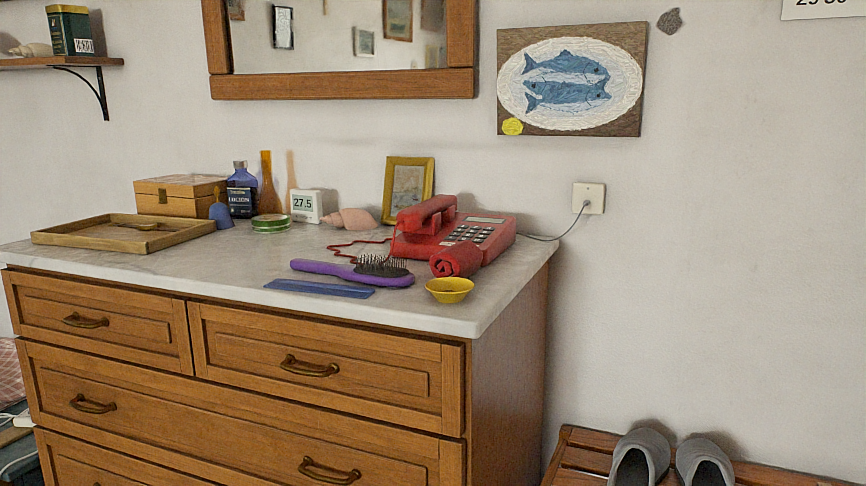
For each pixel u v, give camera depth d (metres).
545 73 1.131
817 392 1.099
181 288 0.981
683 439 1.223
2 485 1.402
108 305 1.100
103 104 1.655
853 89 0.966
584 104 1.120
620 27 1.054
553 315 1.272
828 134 0.995
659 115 1.093
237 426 1.029
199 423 1.068
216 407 1.048
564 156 1.181
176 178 1.453
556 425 1.333
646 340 1.204
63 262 1.093
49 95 1.741
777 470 1.142
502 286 0.914
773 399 1.133
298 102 1.401
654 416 1.236
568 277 1.238
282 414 0.973
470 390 0.838
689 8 1.032
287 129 1.432
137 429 1.147
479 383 0.868
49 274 1.157
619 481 1.096
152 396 1.107
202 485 1.102
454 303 0.847
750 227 1.077
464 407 0.849
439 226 1.096
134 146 1.652
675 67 1.063
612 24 1.058
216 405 1.046
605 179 1.159
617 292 1.204
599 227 1.187
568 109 1.135
